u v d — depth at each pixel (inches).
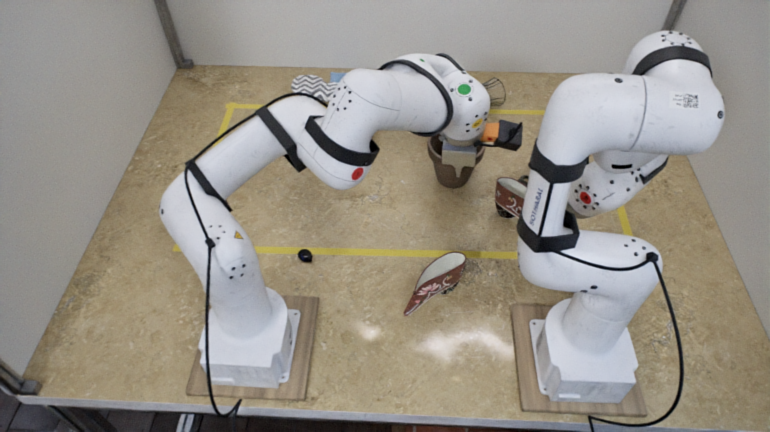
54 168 37.19
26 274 34.78
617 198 30.78
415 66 30.51
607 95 21.95
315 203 44.02
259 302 30.66
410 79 29.12
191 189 29.02
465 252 40.69
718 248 40.72
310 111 29.87
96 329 36.83
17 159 33.62
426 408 33.13
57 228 37.73
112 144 44.43
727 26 41.75
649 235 41.58
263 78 55.03
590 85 22.23
